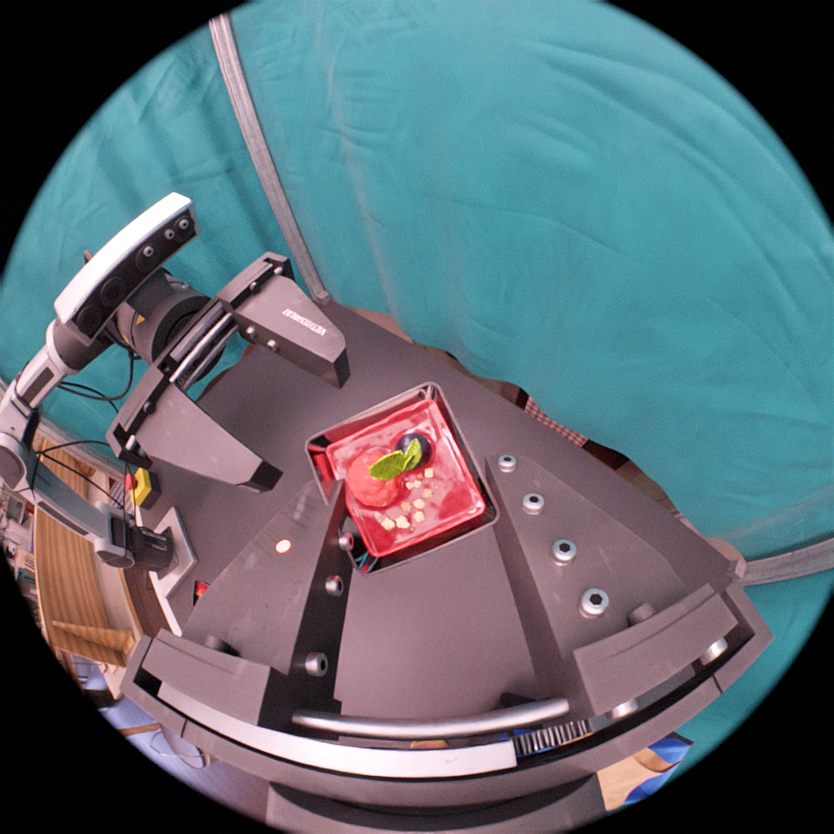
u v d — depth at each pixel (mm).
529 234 244
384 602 312
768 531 165
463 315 395
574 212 189
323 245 498
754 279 96
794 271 57
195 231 95
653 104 60
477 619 288
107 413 347
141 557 262
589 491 356
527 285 300
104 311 64
